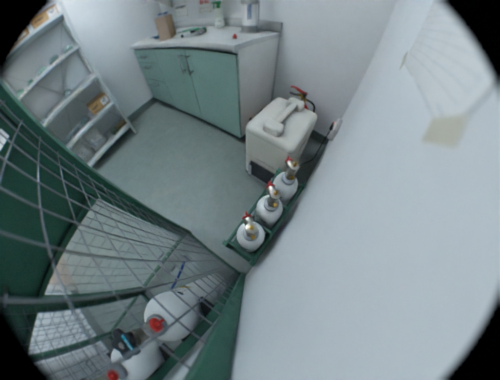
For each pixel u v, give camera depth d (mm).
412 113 77
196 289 468
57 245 255
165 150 1418
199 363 80
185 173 1304
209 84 987
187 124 1563
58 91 655
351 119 461
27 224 154
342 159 296
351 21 488
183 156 1381
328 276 96
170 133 1515
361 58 644
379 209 83
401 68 119
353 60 690
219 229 1110
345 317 53
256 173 1103
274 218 564
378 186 98
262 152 887
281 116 750
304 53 854
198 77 979
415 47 76
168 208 1172
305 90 1113
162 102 1765
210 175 1294
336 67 805
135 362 210
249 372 73
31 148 127
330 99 1039
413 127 72
